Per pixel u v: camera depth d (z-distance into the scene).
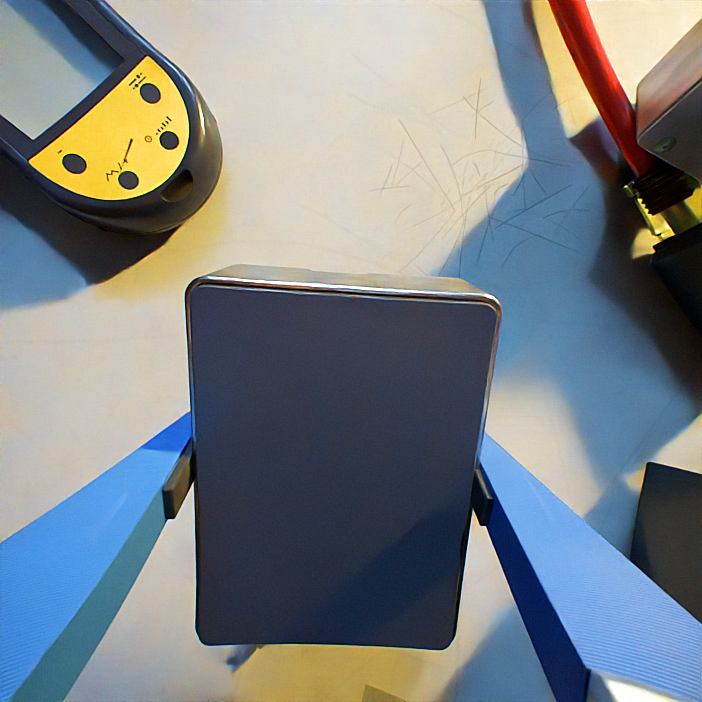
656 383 0.181
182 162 0.151
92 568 0.068
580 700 0.063
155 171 0.150
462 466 0.096
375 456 0.095
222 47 0.176
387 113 0.180
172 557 0.163
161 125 0.151
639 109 0.164
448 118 0.182
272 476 0.096
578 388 0.179
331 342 0.088
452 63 0.183
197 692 0.161
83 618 0.065
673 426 0.180
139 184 0.149
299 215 0.174
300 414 0.092
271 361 0.089
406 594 0.106
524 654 0.170
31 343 0.164
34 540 0.073
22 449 0.161
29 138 0.148
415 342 0.088
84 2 0.152
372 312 0.086
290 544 0.101
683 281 0.166
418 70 0.182
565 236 0.182
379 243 0.176
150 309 0.168
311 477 0.097
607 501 0.176
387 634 0.109
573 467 0.176
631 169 0.176
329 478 0.097
